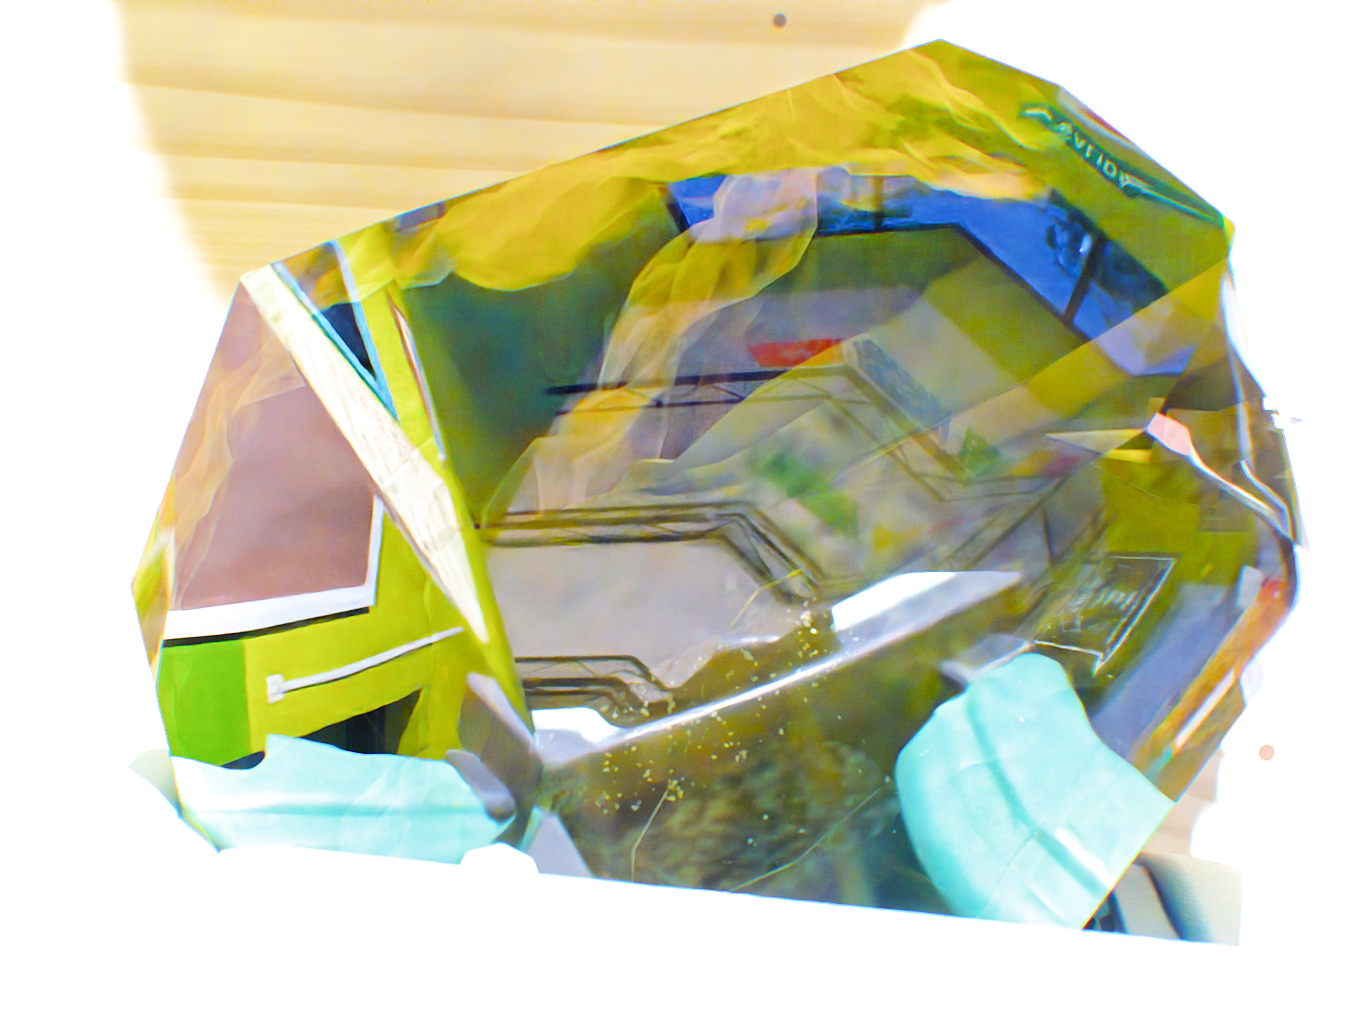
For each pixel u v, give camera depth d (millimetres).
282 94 264
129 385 269
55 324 270
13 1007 118
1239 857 253
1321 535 250
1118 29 251
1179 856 152
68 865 135
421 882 62
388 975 57
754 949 60
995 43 253
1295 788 252
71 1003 119
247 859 63
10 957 122
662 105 258
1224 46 249
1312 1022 60
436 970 57
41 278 270
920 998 59
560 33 259
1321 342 249
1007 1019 58
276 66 264
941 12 253
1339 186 248
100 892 130
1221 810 253
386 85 263
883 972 60
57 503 271
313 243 265
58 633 272
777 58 256
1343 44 247
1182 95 250
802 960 60
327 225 264
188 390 268
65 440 270
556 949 59
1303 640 251
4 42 268
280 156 265
